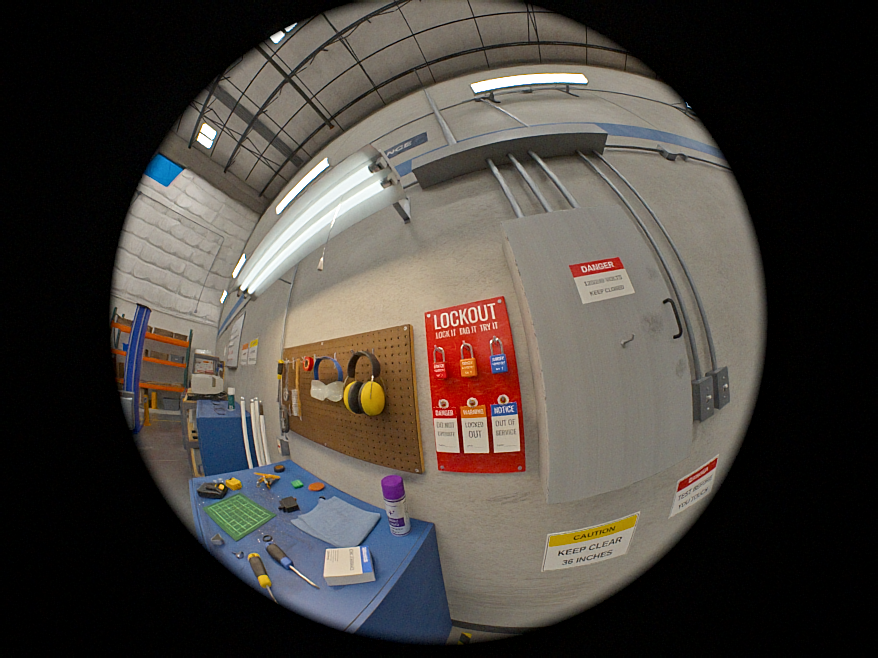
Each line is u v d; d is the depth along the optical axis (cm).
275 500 29.0
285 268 60.7
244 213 428.9
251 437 75.2
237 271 246.2
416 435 42.5
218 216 320.7
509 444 33.4
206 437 43.6
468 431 37.7
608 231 28.3
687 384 14.1
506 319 44.1
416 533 29.2
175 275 194.2
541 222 35.2
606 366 23.7
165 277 158.7
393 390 48.5
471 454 37.7
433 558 25.5
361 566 14.2
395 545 24.1
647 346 20.7
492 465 35.1
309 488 42.4
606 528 15.9
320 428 55.6
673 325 18.4
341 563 13.6
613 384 22.3
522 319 42.6
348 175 33.8
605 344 24.7
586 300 28.0
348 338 60.5
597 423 21.6
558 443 23.4
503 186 50.3
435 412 41.8
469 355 45.2
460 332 47.6
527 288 33.1
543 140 45.7
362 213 45.1
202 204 243.3
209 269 316.7
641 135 33.7
